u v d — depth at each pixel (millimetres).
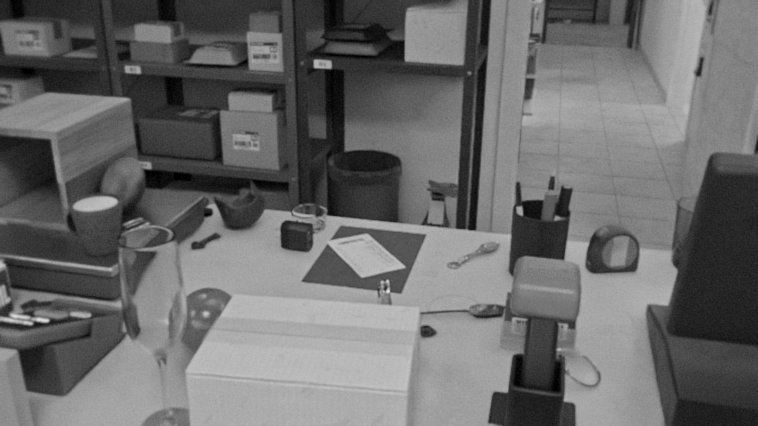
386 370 693
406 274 1087
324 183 3164
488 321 970
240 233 1217
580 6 9958
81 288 998
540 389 723
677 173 4243
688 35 5445
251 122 2655
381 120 3001
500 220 3034
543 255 1046
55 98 1187
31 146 1180
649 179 4144
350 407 681
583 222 3567
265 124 2644
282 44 2528
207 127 2727
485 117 2900
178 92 3153
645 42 7438
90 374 850
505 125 2883
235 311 790
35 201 1151
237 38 3009
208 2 2980
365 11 2851
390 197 2765
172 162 2773
